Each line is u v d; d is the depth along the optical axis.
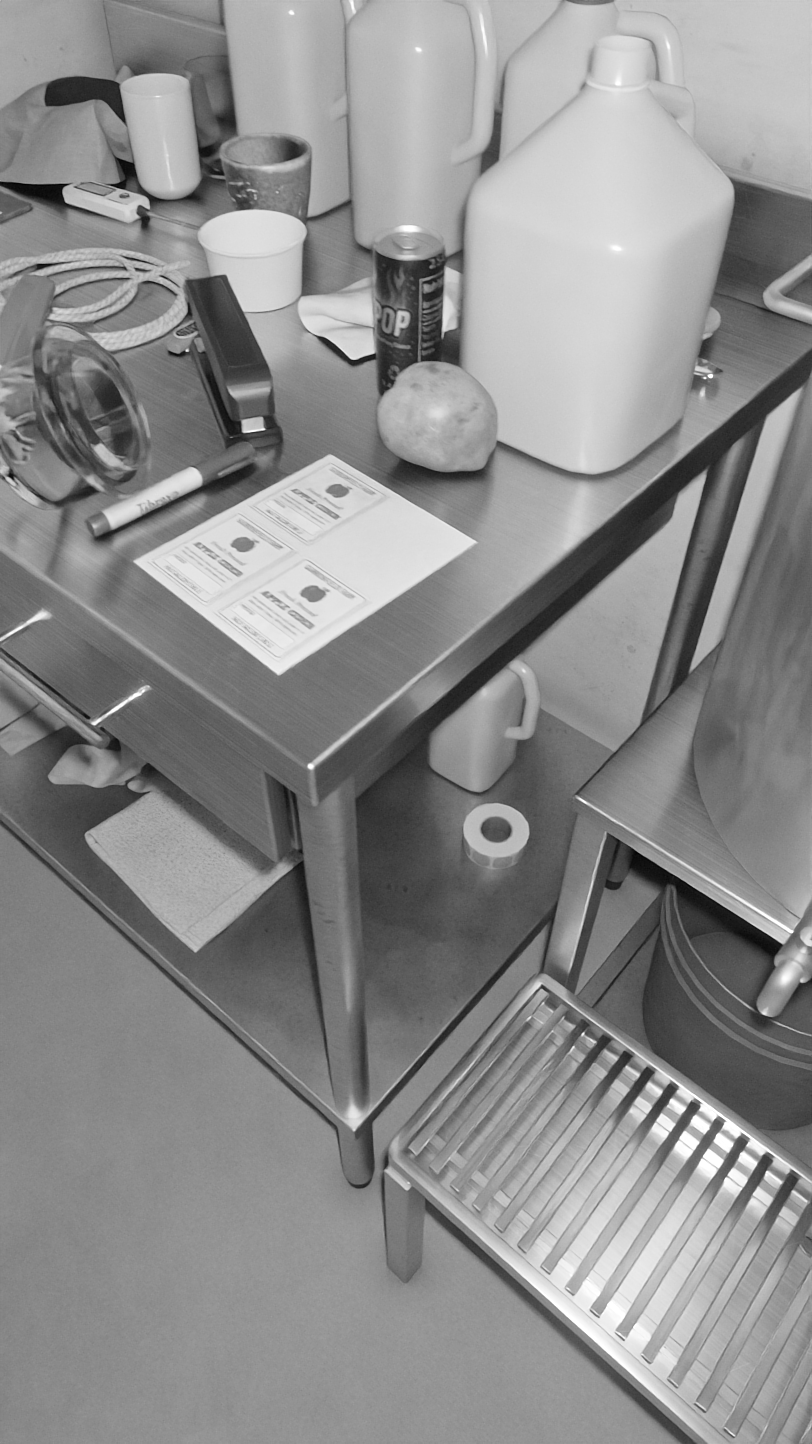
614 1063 0.966
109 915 1.262
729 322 0.909
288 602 0.654
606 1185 0.893
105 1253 1.219
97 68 1.329
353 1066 0.982
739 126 0.884
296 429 0.792
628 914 1.533
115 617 0.647
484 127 1.007
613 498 0.733
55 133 1.076
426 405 0.706
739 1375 0.820
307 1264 1.211
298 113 1.154
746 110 0.873
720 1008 0.988
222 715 0.602
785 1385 0.816
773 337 0.891
